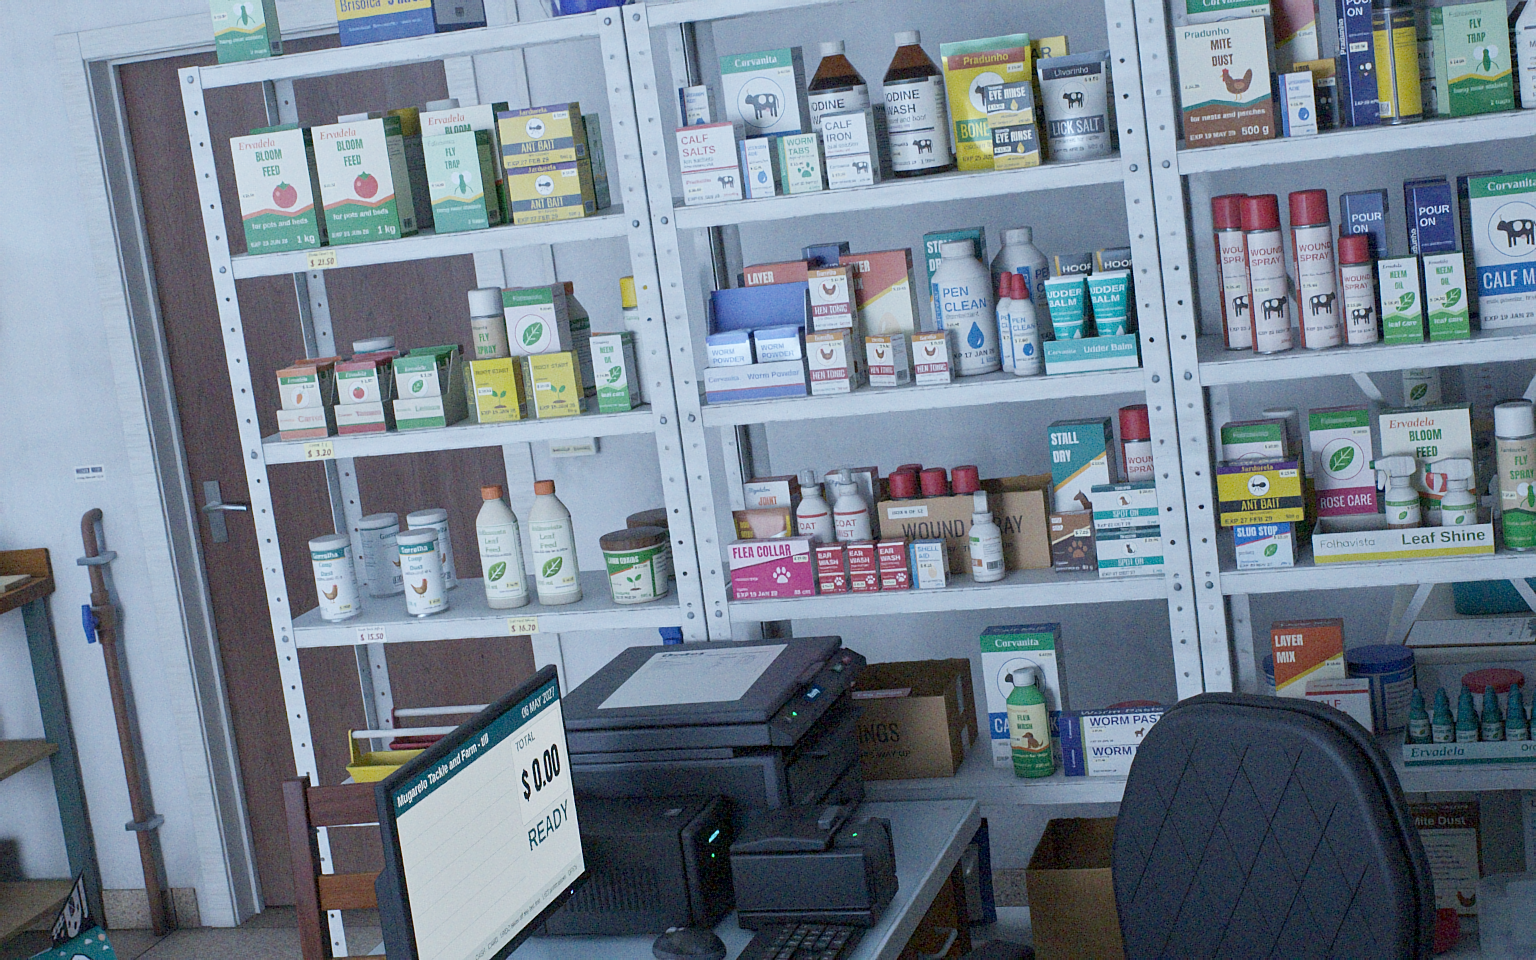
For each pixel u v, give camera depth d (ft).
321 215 12.727
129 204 18.605
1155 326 11.432
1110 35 11.222
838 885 10.435
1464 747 11.452
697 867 10.584
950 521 12.261
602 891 10.727
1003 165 11.568
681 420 12.218
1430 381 15.550
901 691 12.617
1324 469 11.800
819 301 12.118
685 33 12.727
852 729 12.109
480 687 18.709
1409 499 11.501
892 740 12.386
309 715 19.199
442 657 18.752
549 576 12.781
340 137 12.547
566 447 17.594
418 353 12.941
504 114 12.241
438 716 18.866
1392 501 11.526
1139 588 11.717
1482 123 10.837
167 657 19.005
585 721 11.166
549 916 10.261
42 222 18.599
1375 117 11.248
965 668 12.830
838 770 11.785
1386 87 11.025
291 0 17.587
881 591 12.135
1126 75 11.238
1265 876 9.949
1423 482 11.686
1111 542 11.765
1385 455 11.717
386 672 14.121
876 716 12.382
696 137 11.997
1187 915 10.234
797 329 12.077
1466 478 11.274
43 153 18.476
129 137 18.601
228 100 18.331
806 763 11.308
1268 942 9.979
